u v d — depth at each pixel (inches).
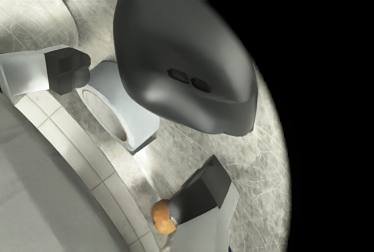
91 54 5.61
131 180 12.84
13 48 4.45
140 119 4.93
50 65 2.06
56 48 1.99
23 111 15.18
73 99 12.44
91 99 7.66
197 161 3.83
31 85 2.54
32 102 14.62
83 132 14.05
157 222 9.46
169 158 6.27
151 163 9.46
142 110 4.70
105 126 8.29
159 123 5.12
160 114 2.02
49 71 2.21
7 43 4.23
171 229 8.66
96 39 4.17
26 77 2.38
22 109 15.14
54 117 14.47
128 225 15.06
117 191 14.56
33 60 2.07
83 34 4.49
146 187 12.47
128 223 15.00
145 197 12.74
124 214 14.92
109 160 13.11
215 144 2.34
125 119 5.05
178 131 4.12
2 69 2.10
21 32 3.96
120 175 13.10
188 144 3.91
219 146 2.18
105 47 4.23
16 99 7.34
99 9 2.41
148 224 13.30
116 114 5.37
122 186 14.25
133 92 2.03
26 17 3.47
